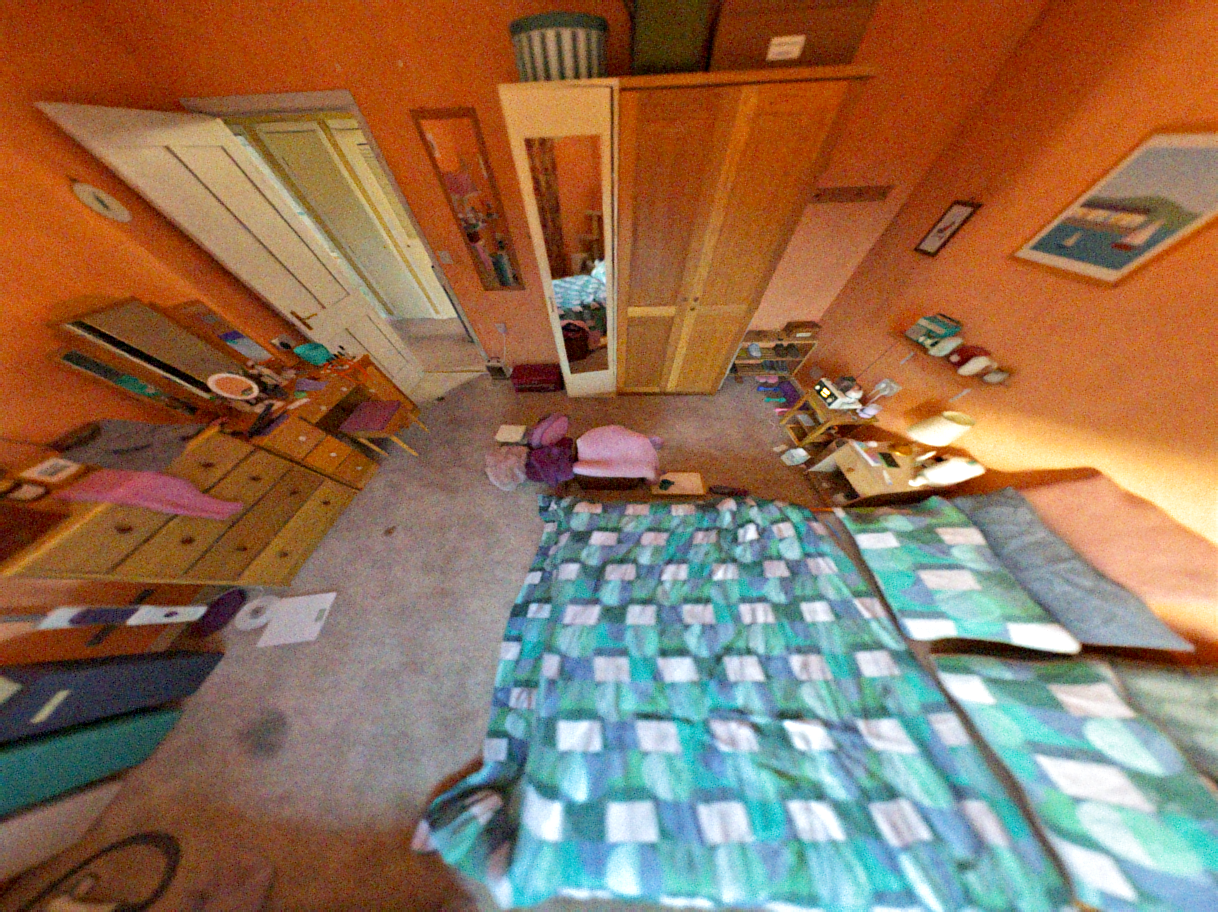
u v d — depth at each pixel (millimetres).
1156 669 829
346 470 1952
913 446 1629
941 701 941
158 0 1206
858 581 1203
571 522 1457
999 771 859
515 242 1994
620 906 919
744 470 2122
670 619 1126
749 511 1399
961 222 1444
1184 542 832
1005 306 1288
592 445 1743
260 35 1276
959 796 807
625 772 856
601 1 1185
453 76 1364
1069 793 746
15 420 1084
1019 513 1079
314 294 2012
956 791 814
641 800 821
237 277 1627
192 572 1245
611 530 1401
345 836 1030
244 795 1104
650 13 983
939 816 769
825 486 1888
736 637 1082
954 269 1485
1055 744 791
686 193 1386
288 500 1608
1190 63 877
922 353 1471
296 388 1774
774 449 2256
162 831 1050
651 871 739
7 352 1069
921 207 1650
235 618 1534
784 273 2140
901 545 1210
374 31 1260
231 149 1572
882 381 1845
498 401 2800
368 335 2467
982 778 818
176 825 1058
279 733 1220
